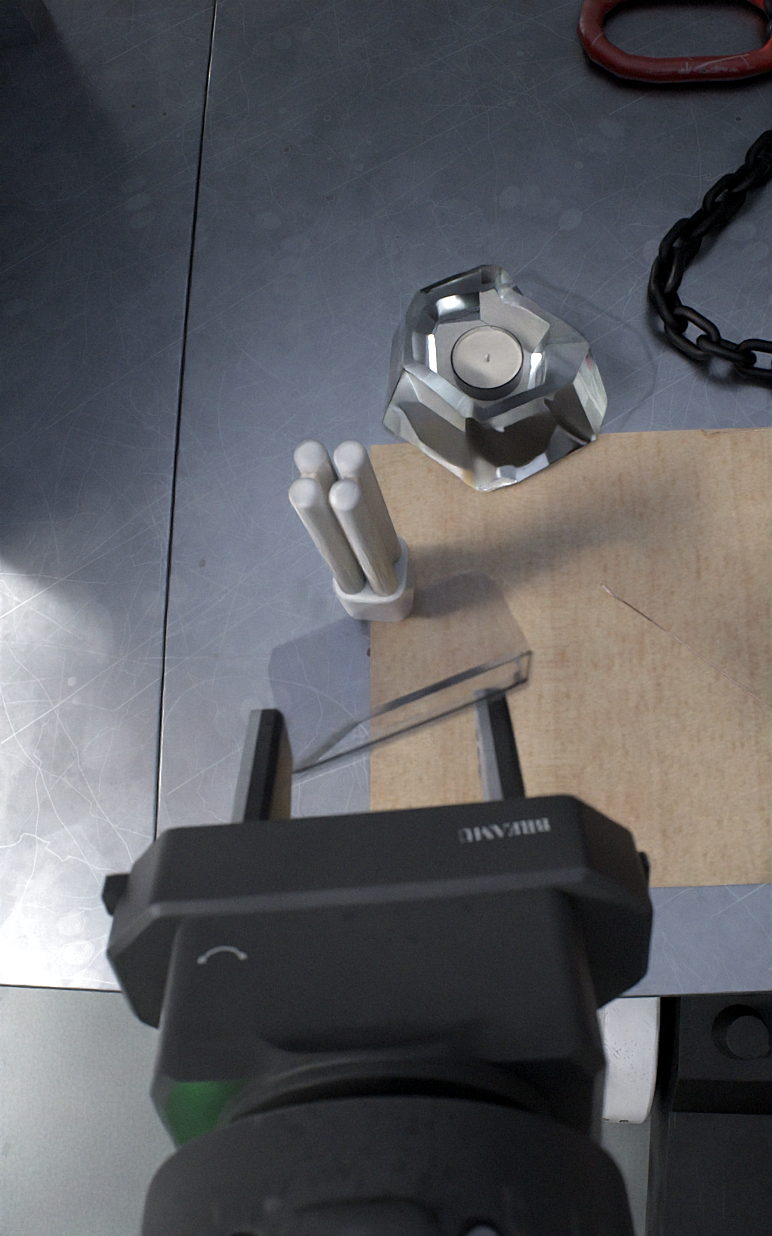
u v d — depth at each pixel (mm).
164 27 675
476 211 600
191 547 565
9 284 630
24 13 661
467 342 541
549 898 205
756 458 536
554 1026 181
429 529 549
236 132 640
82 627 560
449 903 207
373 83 637
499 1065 177
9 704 554
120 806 531
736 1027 797
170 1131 191
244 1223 141
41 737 546
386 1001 189
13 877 528
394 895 209
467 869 211
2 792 541
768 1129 841
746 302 563
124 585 564
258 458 574
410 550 547
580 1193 151
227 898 210
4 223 645
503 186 603
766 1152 836
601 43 606
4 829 535
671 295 555
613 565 531
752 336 557
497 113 618
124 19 682
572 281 580
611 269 579
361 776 519
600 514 539
